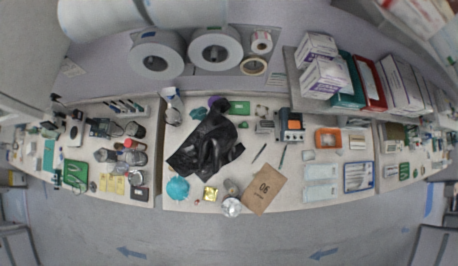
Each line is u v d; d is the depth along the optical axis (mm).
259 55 506
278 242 1504
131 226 1509
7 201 1287
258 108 835
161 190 860
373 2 98
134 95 795
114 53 458
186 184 740
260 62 548
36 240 1254
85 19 134
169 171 769
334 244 1476
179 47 397
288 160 785
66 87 610
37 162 700
